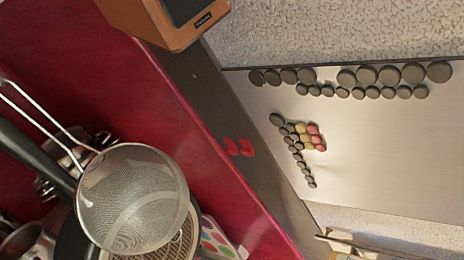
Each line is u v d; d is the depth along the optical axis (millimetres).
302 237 1154
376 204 820
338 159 743
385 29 485
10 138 461
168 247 689
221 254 1410
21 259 913
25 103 1079
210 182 1083
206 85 729
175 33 469
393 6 456
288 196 968
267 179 940
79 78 904
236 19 575
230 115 779
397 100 560
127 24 510
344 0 476
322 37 536
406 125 593
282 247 1277
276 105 688
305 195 923
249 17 561
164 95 806
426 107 548
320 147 725
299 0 503
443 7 432
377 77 534
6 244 983
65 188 528
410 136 609
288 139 747
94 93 935
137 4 443
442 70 479
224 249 1354
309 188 886
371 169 725
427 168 655
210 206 1246
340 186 822
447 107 532
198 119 836
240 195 1069
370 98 569
